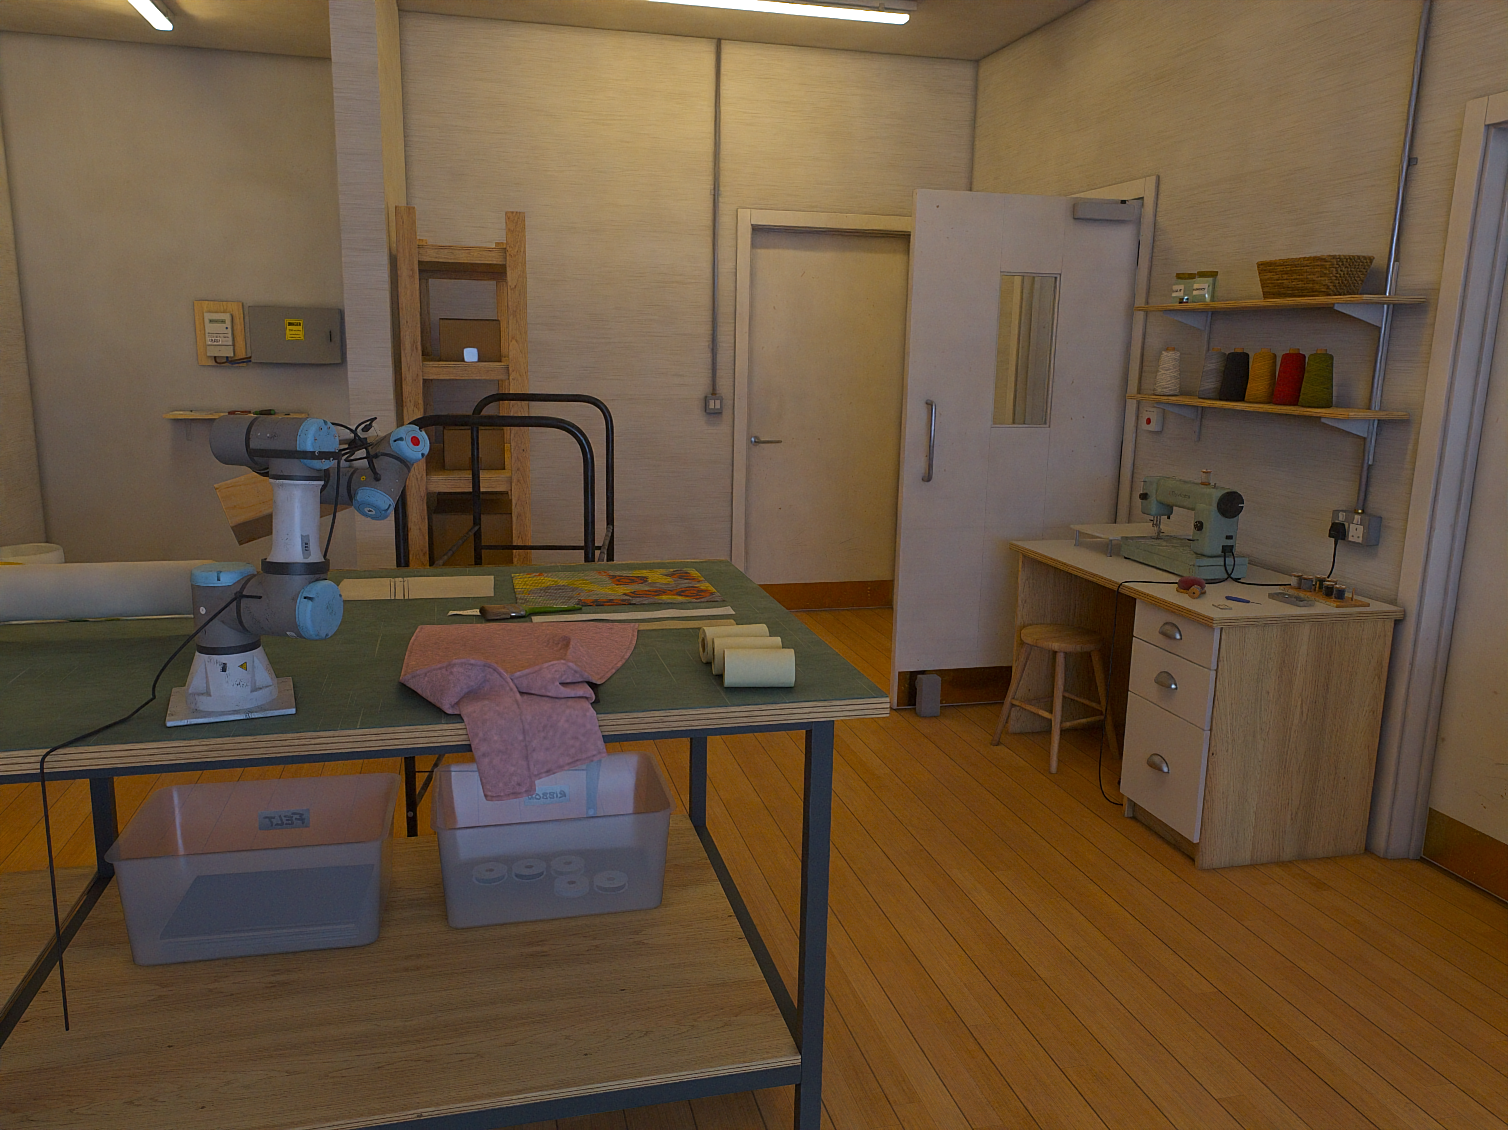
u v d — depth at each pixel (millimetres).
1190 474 4185
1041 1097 2242
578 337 5575
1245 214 3860
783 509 6103
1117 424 4582
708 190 5592
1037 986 2628
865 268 5958
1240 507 3500
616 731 1734
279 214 6117
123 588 2007
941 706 4649
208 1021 2075
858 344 6028
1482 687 3123
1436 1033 2488
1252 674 3151
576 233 5479
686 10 5003
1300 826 3293
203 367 6170
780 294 5875
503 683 1725
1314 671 3200
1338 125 3449
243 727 1631
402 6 5044
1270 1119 2196
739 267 5685
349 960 2281
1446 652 3220
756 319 5869
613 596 2496
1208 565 3534
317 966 2258
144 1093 1879
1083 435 4554
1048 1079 2297
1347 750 3281
